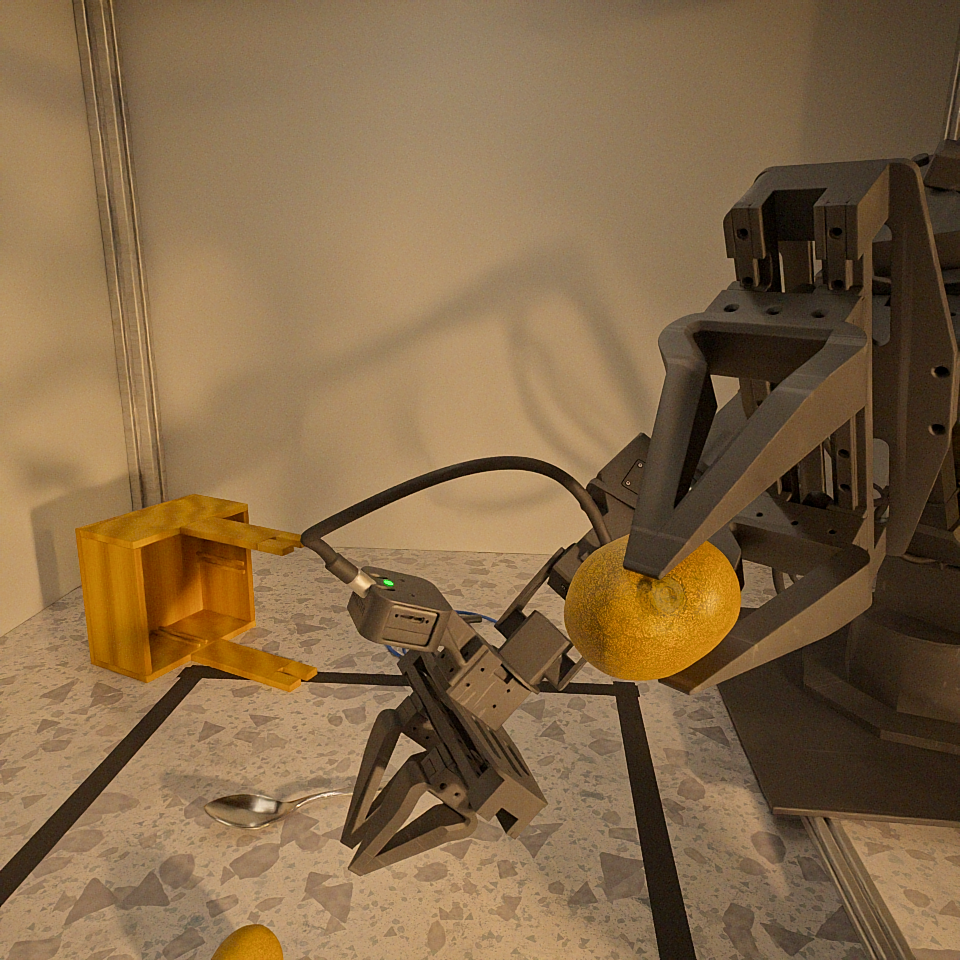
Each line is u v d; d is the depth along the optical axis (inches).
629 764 27.14
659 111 41.13
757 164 41.35
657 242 42.70
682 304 43.38
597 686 32.25
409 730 18.57
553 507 46.87
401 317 44.86
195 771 26.66
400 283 44.39
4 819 24.44
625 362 44.41
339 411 46.53
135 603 31.54
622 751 27.89
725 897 21.49
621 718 29.95
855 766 25.58
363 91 42.11
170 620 37.05
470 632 17.50
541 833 23.78
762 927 20.55
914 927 20.71
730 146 41.25
